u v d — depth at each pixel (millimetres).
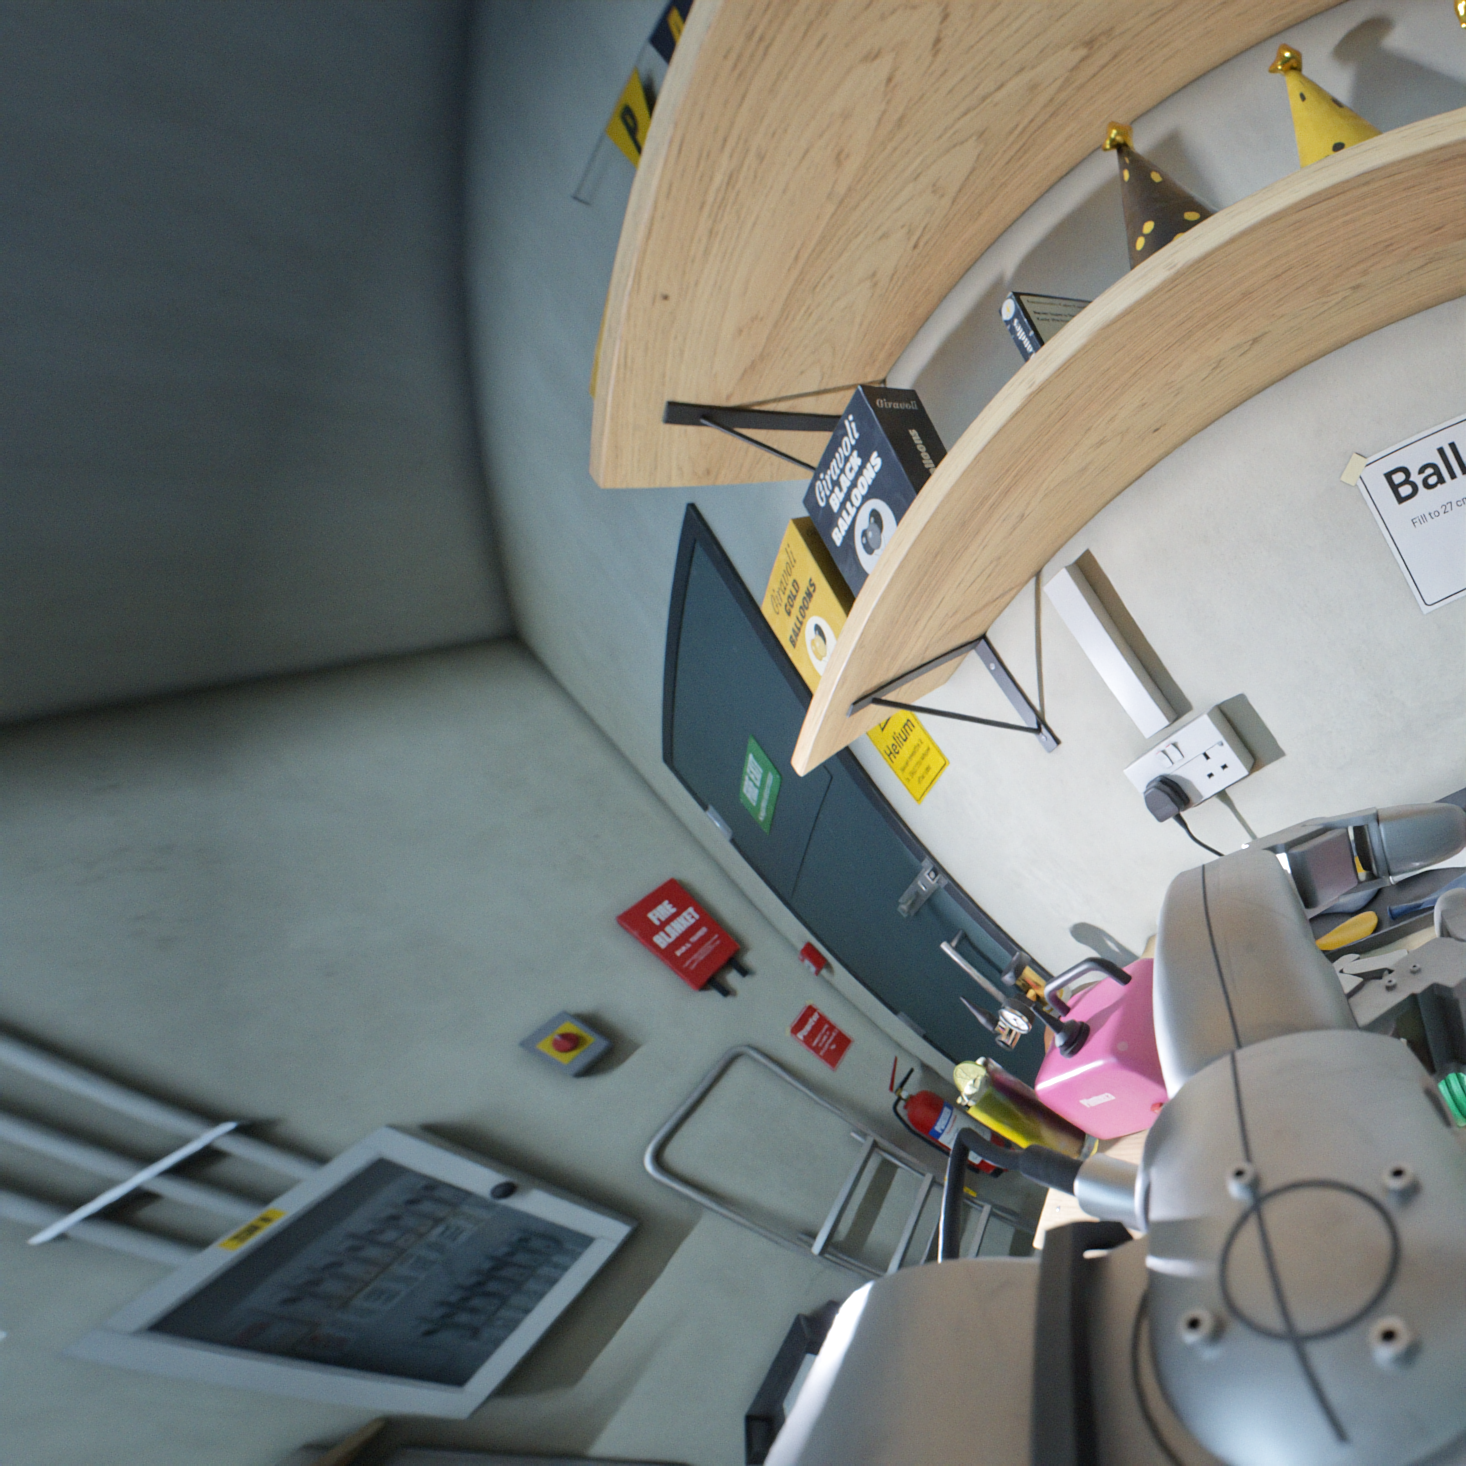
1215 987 81
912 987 793
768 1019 572
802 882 583
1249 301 193
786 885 577
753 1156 399
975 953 728
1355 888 173
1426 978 111
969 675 456
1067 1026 357
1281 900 104
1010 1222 998
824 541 183
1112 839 622
